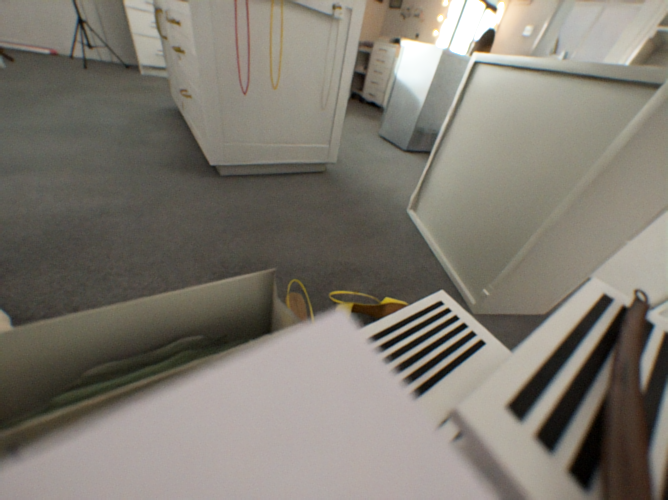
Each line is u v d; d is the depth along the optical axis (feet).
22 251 2.456
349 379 0.368
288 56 3.783
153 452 0.265
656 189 2.134
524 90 2.664
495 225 2.920
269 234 3.469
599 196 2.094
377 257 3.579
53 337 1.003
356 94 15.896
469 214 3.339
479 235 3.147
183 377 0.944
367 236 3.946
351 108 12.856
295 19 3.549
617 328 1.029
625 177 1.999
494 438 0.608
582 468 0.592
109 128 5.022
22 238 2.572
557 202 2.273
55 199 3.118
